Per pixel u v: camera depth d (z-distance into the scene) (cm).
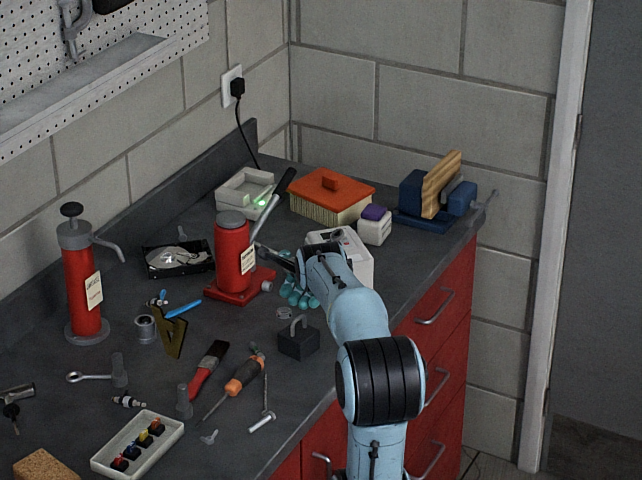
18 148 223.4
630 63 268.2
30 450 210.4
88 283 231.4
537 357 316.1
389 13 292.5
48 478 200.0
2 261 231.1
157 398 222.4
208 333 239.9
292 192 277.6
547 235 297.4
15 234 232.6
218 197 279.2
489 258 311.0
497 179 298.9
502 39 280.9
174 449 210.2
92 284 232.6
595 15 267.1
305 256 195.4
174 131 273.4
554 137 284.1
